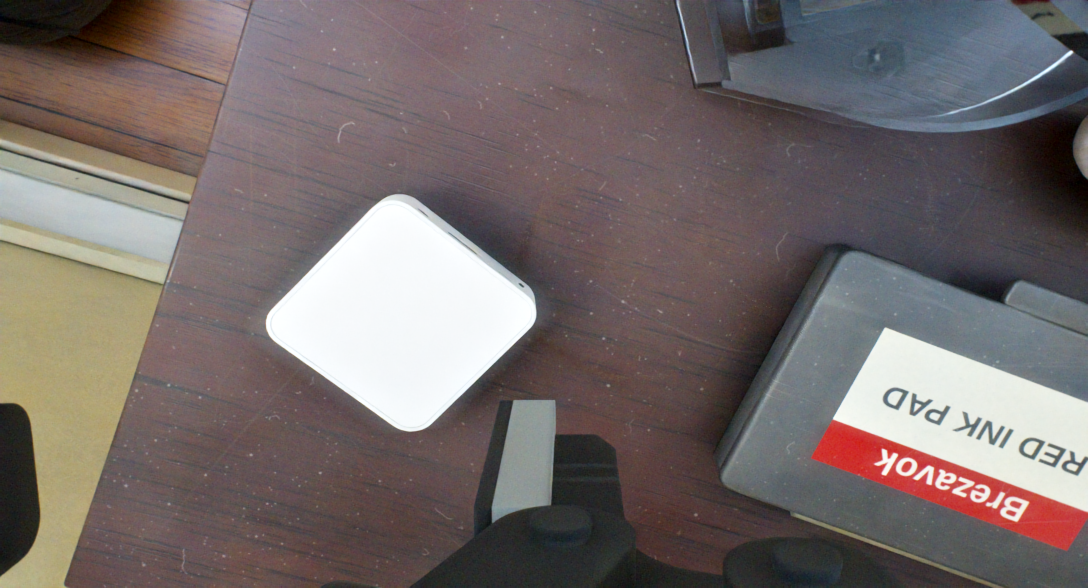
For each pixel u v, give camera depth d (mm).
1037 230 254
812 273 251
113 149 1008
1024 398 245
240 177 242
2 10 811
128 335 678
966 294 239
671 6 237
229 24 985
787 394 243
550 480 96
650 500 267
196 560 265
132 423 256
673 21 238
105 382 592
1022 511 252
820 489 249
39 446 495
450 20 236
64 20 870
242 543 265
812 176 248
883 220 252
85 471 484
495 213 247
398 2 234
